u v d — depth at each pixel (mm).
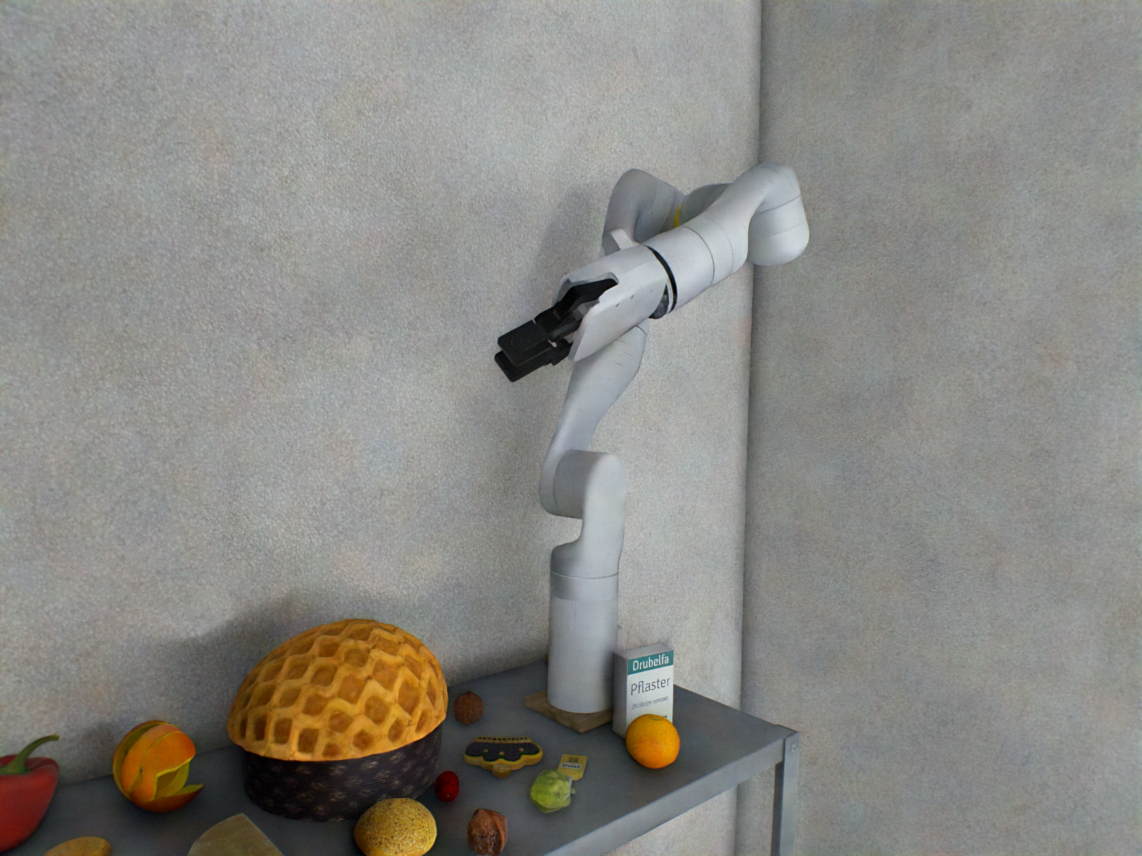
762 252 799
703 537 1473
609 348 991
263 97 882
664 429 1381
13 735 746
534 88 1144
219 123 851
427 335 1042
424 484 1050
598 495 933
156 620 835
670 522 1405
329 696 722
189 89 827
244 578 897
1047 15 1117
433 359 1050
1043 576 1143
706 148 1418
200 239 845
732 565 1539
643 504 1353
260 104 880
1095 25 1073
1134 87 1039
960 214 1230
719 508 1502
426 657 812
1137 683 1046
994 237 1190
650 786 802
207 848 619
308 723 709
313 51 918
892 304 1321
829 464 1416
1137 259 1039
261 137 883
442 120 1042
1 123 714
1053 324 1128
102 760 801
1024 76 1144
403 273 1014
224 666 886
